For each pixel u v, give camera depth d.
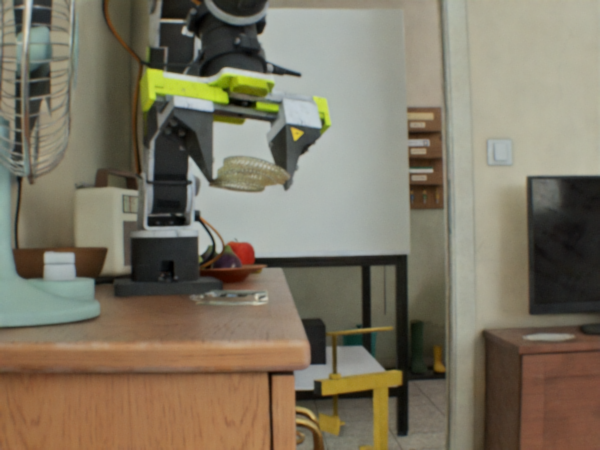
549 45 2.907
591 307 2.691
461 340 2.903
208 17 0.836
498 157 2.888
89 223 1.564
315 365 4.335
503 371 2.672
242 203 3.697
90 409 0.671
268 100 0.819
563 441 2.488
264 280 1.451
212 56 0.810
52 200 1.780
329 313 5.501
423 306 5.522
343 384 3.220
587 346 2.473
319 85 3.705
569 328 2.830
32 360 0.654
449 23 2.886
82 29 2.065
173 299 1.070
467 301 2.902
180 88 0.784
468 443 2.910
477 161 2.904
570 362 2.477
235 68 0.805
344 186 3.717
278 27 3.693
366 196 3.722
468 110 2.892
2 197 0.826
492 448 2.796
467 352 2.905
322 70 3.705
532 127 2.909
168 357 0.657
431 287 5.522
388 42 3.717
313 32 3.701
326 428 3.222
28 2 0.712
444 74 2.940
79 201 1.564
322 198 3.713
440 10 2.938
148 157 1.148
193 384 0.673
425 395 4.700
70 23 0.769
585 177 2.680
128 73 2.805
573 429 2.489
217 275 1.358
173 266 1.185
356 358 4.541
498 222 2.909
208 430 0.674
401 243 3.733
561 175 2.681
